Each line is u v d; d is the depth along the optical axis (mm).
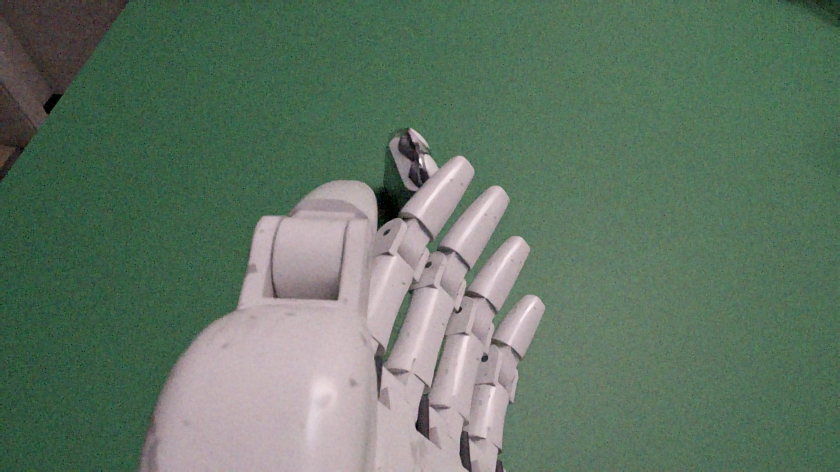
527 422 212
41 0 1086
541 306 167
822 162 363
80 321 215
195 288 232
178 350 212
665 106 382
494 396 146
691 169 337
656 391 230
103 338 211
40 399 193
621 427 217
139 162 276
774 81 429
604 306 256
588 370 232
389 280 120
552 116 354
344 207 66
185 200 263
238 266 242
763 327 261
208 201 265
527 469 200
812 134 384
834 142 381
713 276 279
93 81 313
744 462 214
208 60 343
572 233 285
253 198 270
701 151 352
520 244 163
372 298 115
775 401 234
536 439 208
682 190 322
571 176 316
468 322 144
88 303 220
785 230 311
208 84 326
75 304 219
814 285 285
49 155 271
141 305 223
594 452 208
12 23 1135
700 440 218
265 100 324
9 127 1240
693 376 237
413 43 391
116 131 289
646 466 207
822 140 381
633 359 239
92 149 277
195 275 236
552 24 442
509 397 152
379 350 114
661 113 375
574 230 287
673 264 281
